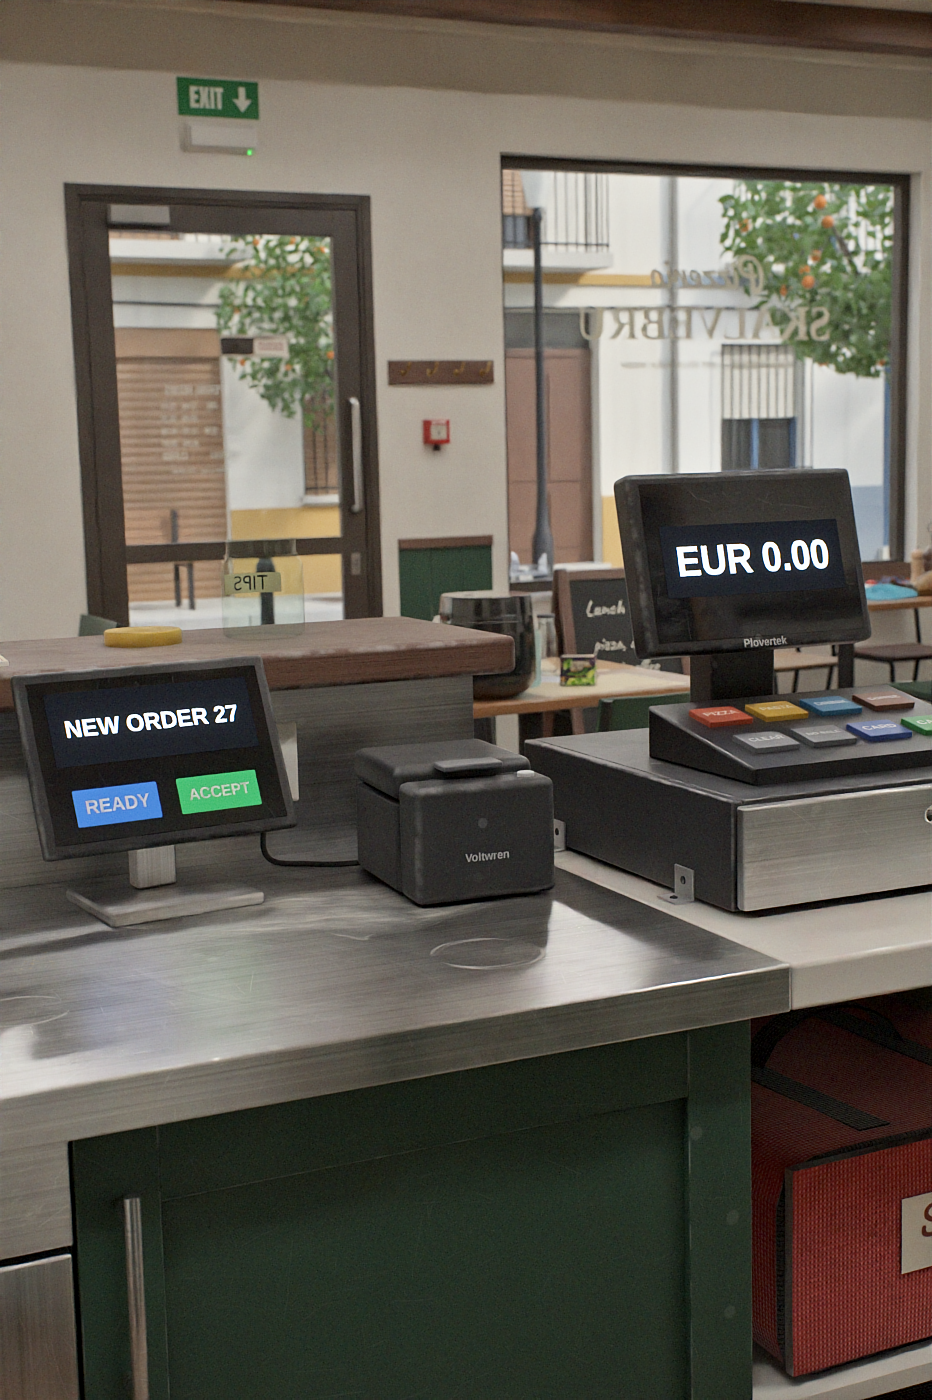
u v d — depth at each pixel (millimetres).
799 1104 1729
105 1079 1224
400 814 1673
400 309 6776
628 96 7065
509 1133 1399
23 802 1776
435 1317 1391
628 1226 1455
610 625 6746
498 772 1714
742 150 7305
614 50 7016
